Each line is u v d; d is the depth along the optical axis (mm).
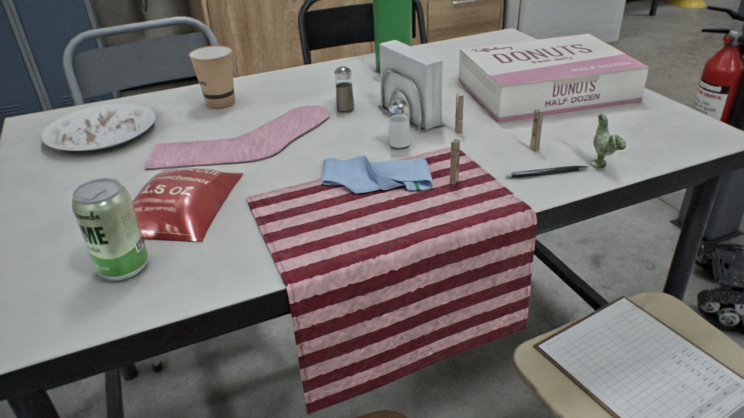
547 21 3318
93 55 1565
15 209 914
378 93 1250
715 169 987
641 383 943
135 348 692
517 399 1481
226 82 1183
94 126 1145
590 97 1132
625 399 919
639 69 1125
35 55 2639
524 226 852
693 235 1128
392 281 796
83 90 1588
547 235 2049
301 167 994
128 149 1071
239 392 1529
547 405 927
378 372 875
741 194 1910
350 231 827
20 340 678
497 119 1114
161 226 831
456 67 1363
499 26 3396
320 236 819
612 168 955
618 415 896
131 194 939
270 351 1643
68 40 2663
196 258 794
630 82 1136
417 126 1101
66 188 962
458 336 916
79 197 708
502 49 1240
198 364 1613
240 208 894
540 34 3342
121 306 720
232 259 790
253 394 1522
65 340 675
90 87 1595
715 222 1934
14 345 672
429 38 3250
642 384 942
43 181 984
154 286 749
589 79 1108
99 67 1586
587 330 1043
